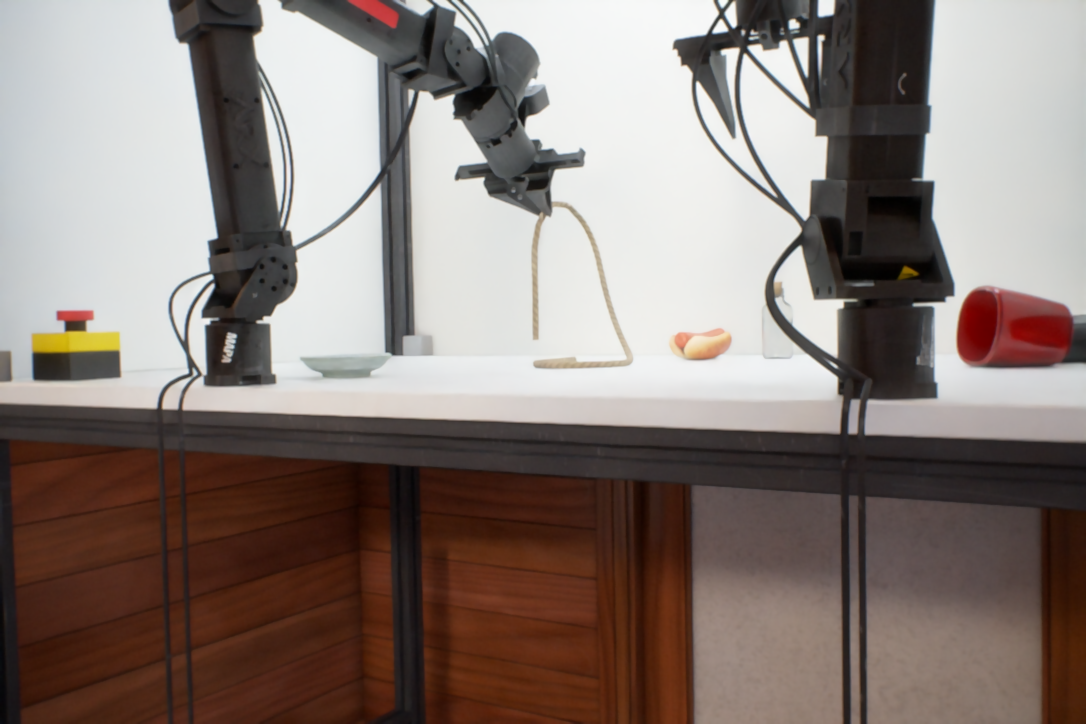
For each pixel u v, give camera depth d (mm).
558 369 1165
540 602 1866
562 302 1685
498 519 1911
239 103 945
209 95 942
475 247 1768
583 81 1647
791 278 1489
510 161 1181
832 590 1619
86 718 1568
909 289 652
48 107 1270
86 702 1568
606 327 1646
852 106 647
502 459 784
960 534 1515
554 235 1687
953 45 1363
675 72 1566
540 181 1210
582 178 1656
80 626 1559
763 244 1508
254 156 957
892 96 647
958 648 1523
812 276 682
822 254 665
